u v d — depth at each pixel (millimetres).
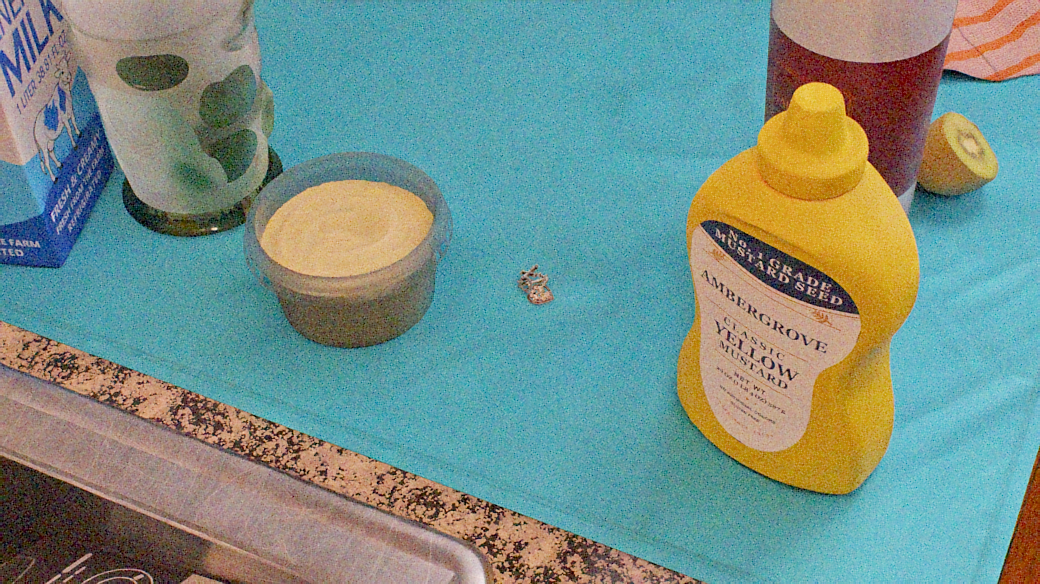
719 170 585
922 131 687
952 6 639
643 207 780
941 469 652
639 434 672
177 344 722
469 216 780
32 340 728
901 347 704
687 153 810
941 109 829
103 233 780
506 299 735
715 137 818
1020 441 662
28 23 704
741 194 560
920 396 682
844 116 536
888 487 646
